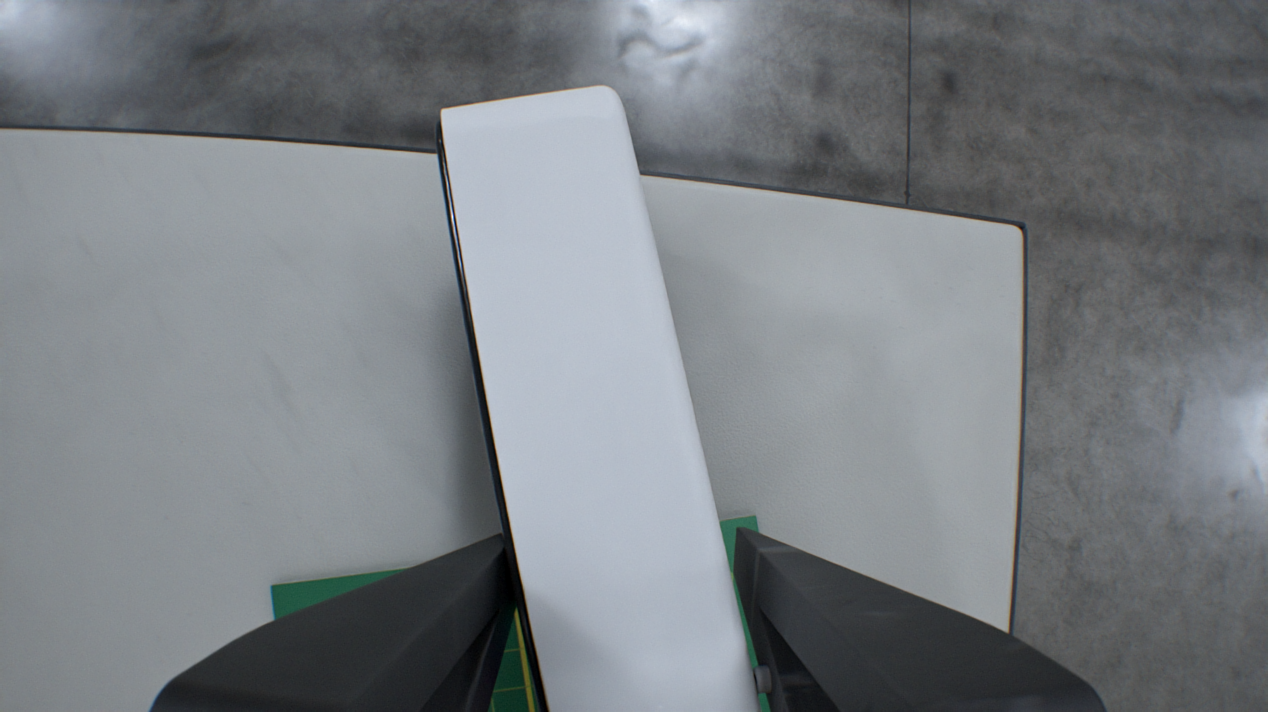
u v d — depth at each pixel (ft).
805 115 3.951
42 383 0.672
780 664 0.382
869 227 0.736
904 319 0.722
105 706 0.627
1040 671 0.244
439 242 0.713
